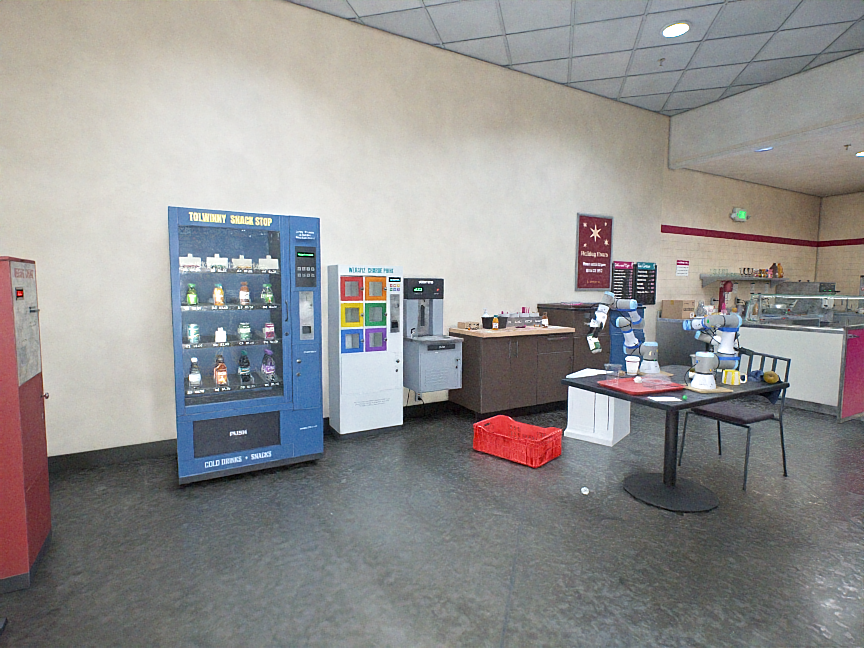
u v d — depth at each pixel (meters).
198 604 1.945
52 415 3.278
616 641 1.754
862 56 4.658
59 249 3.230
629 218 6.147
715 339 2.884
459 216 4.829
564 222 5.573
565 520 2.648
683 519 2.671
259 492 2.986
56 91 3.164
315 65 3.995
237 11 3.670
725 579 2.130
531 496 2.946
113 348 3.424
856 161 6.297
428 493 2.979
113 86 3.315
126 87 3.352
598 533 2.512
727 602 1.976
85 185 3.275
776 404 5.309
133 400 3.510
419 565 2.215
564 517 2.682
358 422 4.045
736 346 2.805
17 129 3.081
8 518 2.006
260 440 3.231
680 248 6.743
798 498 2.953
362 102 4.225
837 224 8.555
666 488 2.967
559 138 5.435
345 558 2.270
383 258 4.438
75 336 3.309
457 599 1.978
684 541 2.442
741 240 7.526
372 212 4.349
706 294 7.152
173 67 3.485
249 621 1.847
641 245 6.308
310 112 4.002
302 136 3.983
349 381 3.976
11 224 3.099
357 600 1.970
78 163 3.248
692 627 1.830
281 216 3.178
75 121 3.224
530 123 5.205
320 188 4.091
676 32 4.272
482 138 4.901
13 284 1.986
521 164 5.185
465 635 1.777
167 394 3.619
